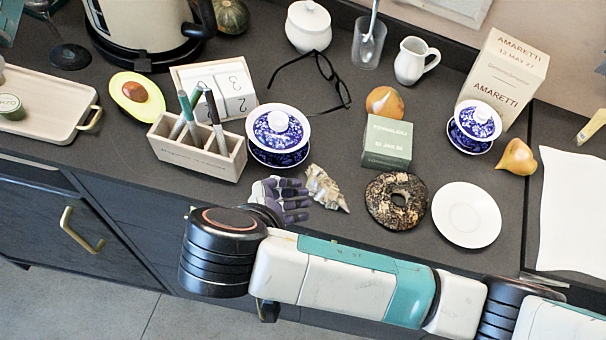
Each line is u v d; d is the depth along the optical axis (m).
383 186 0.709
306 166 0.724
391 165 0.748
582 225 0.847
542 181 0.868
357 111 0.800
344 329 1.387
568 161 0.904
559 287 0.992
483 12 0.787
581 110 0.987
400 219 0.699
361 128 0.788
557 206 0.848
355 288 0.407
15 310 1.275
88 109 0.643
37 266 1.254
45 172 0.739
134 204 0.750
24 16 0.682
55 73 0.660
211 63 0.678
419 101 0.855
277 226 0.447
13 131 0.599
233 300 1.264
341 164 0.745
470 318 0.437
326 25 0.769
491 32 0.760
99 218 0.843
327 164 0.737
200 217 0.361
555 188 0.864
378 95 0.769
